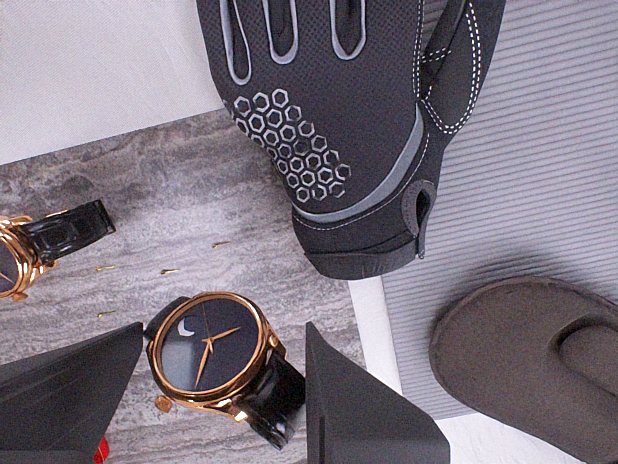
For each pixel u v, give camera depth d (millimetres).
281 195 202
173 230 209
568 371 218
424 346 237
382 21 146
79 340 236
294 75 151
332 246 174
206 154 193
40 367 83
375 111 154
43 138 191
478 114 185
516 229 208
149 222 207
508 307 193
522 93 182
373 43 147
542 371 208
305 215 174
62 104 185
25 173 196
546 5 168
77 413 94
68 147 193
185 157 194
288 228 209
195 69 180
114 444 270
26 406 78
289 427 108
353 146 158
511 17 170
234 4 153
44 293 223
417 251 180
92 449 100
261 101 156
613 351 197
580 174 197
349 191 165
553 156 193
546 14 169
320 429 60
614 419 221
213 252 214
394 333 233
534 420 222
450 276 219
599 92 182
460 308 206
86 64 179
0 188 199
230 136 190
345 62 148
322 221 172
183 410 258
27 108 186
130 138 190
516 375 207
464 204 202
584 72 178
